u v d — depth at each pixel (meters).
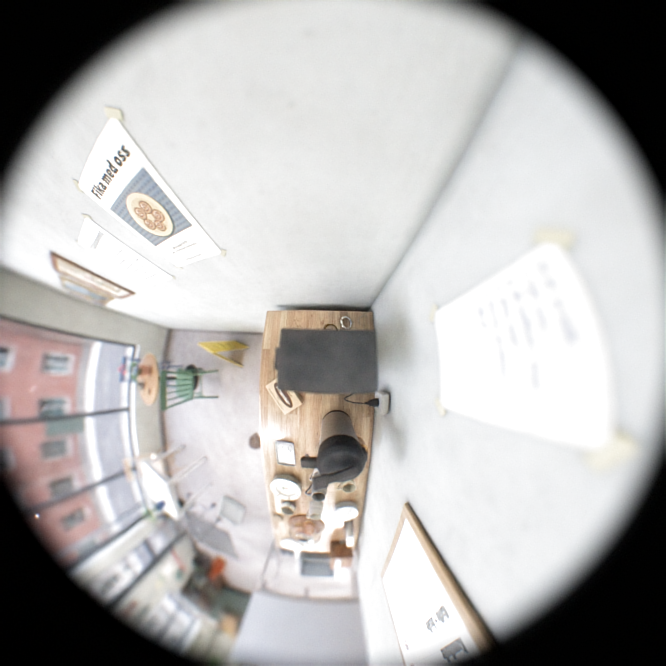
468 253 0.140
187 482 0.845
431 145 0.076
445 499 0.090
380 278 0.505
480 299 0.129
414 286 0.328
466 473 0.086
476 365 0.134
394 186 0.169
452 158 0.081
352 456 0.263
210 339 1.615
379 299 0.629
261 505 0.901
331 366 0.315
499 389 0.088
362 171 0.151
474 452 0.092
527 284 0.058
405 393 0.349
